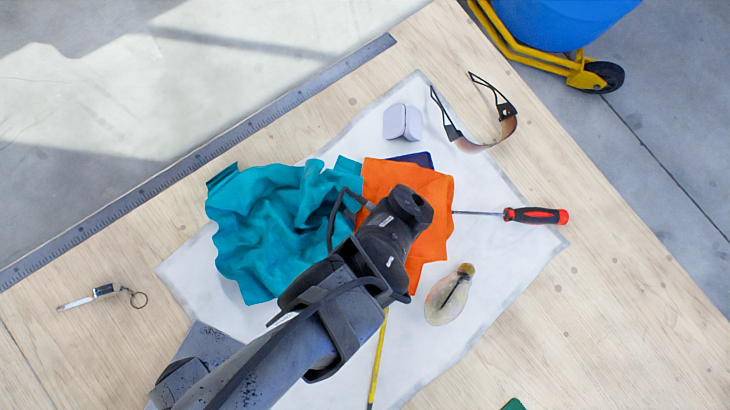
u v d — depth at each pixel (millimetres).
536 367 719
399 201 556
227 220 670
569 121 1845
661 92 1923
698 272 1756
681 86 1941
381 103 791
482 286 737
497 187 779
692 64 1972
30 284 667
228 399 245
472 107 810
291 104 773
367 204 567
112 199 1582
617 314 753
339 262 369
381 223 506
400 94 797
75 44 1694
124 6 1750
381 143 775
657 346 748
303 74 1766
